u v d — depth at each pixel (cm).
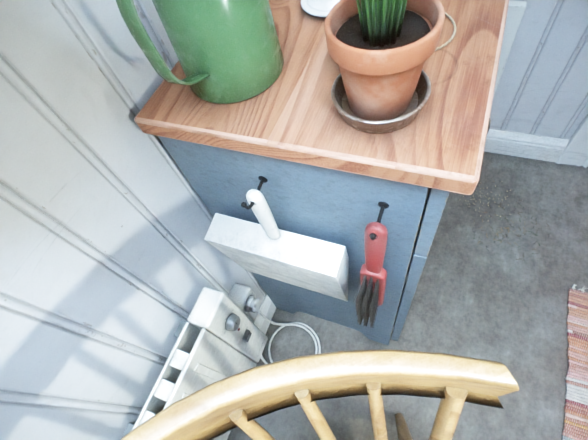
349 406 99.2
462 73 39.4
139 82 47.0
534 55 101.0
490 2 44.8
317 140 38.0
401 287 64.5
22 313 39.7
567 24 91.7
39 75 35.4
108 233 47.8
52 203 39.6
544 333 100.3
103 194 45.6
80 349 48.0
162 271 60.3
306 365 27.1
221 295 65.7
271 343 111.4
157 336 63.2
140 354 60.3
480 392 28.2
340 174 42.1
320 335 110.1
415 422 94.8
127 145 47.4
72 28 37.6
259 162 46.2
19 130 34.8
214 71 39.4
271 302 111.4
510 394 94.5
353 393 30.4
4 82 32.7
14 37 32.7
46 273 40.9
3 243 35.8
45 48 35.3
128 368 57.9
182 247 64.2
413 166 34.3
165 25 37.3
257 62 40.1
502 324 103.3
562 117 113.3
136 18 29.6
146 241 55.0
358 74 31.8
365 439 94.7
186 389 61.6
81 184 42.4
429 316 107.7
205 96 43.2
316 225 55.6
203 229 69.0
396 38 31.9
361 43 32.6
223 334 69.6
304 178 45.6
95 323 49.3
